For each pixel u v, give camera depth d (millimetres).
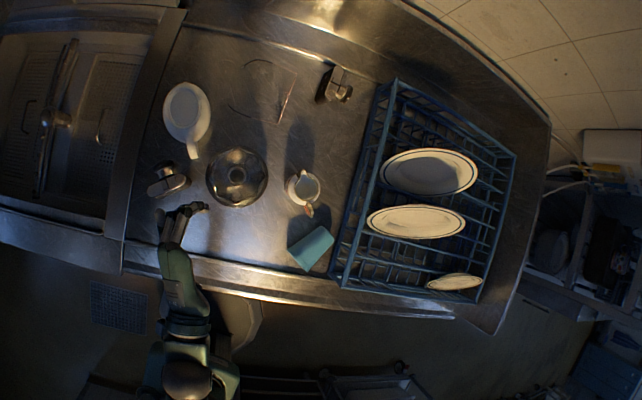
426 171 581
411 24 431
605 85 297
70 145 592
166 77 497
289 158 608
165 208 565
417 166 569
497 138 744
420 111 643
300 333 1726
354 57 584
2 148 504
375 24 473
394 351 1974
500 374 2619
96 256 545
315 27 544
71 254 525
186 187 553
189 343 324
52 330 1302
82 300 1331
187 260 326
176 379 310
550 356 3106
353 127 626
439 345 2104
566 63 331
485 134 614
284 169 611
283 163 607
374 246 710
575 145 615
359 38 549
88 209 645
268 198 617
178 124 469
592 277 720
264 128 579
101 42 528
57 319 1301
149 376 717
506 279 664
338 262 646
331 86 532
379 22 461
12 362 1229
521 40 358
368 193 568
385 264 731
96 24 407
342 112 611
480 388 2549
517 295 2299
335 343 1812
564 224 1073
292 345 1734
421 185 642
